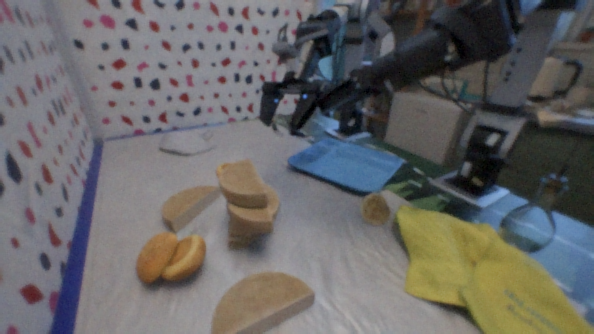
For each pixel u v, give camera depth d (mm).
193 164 710
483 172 571
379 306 348
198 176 651
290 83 504
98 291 356
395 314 338
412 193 609
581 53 1349
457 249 380
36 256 320
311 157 738
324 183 638
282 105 1157
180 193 531
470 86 1835
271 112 516
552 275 404
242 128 997
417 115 1662
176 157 747
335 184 635
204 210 527
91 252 418
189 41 862
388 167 701
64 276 377
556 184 383
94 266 394
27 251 304
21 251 292
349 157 764
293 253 429
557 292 333
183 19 827
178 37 841
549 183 391
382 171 701
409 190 621
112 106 831
